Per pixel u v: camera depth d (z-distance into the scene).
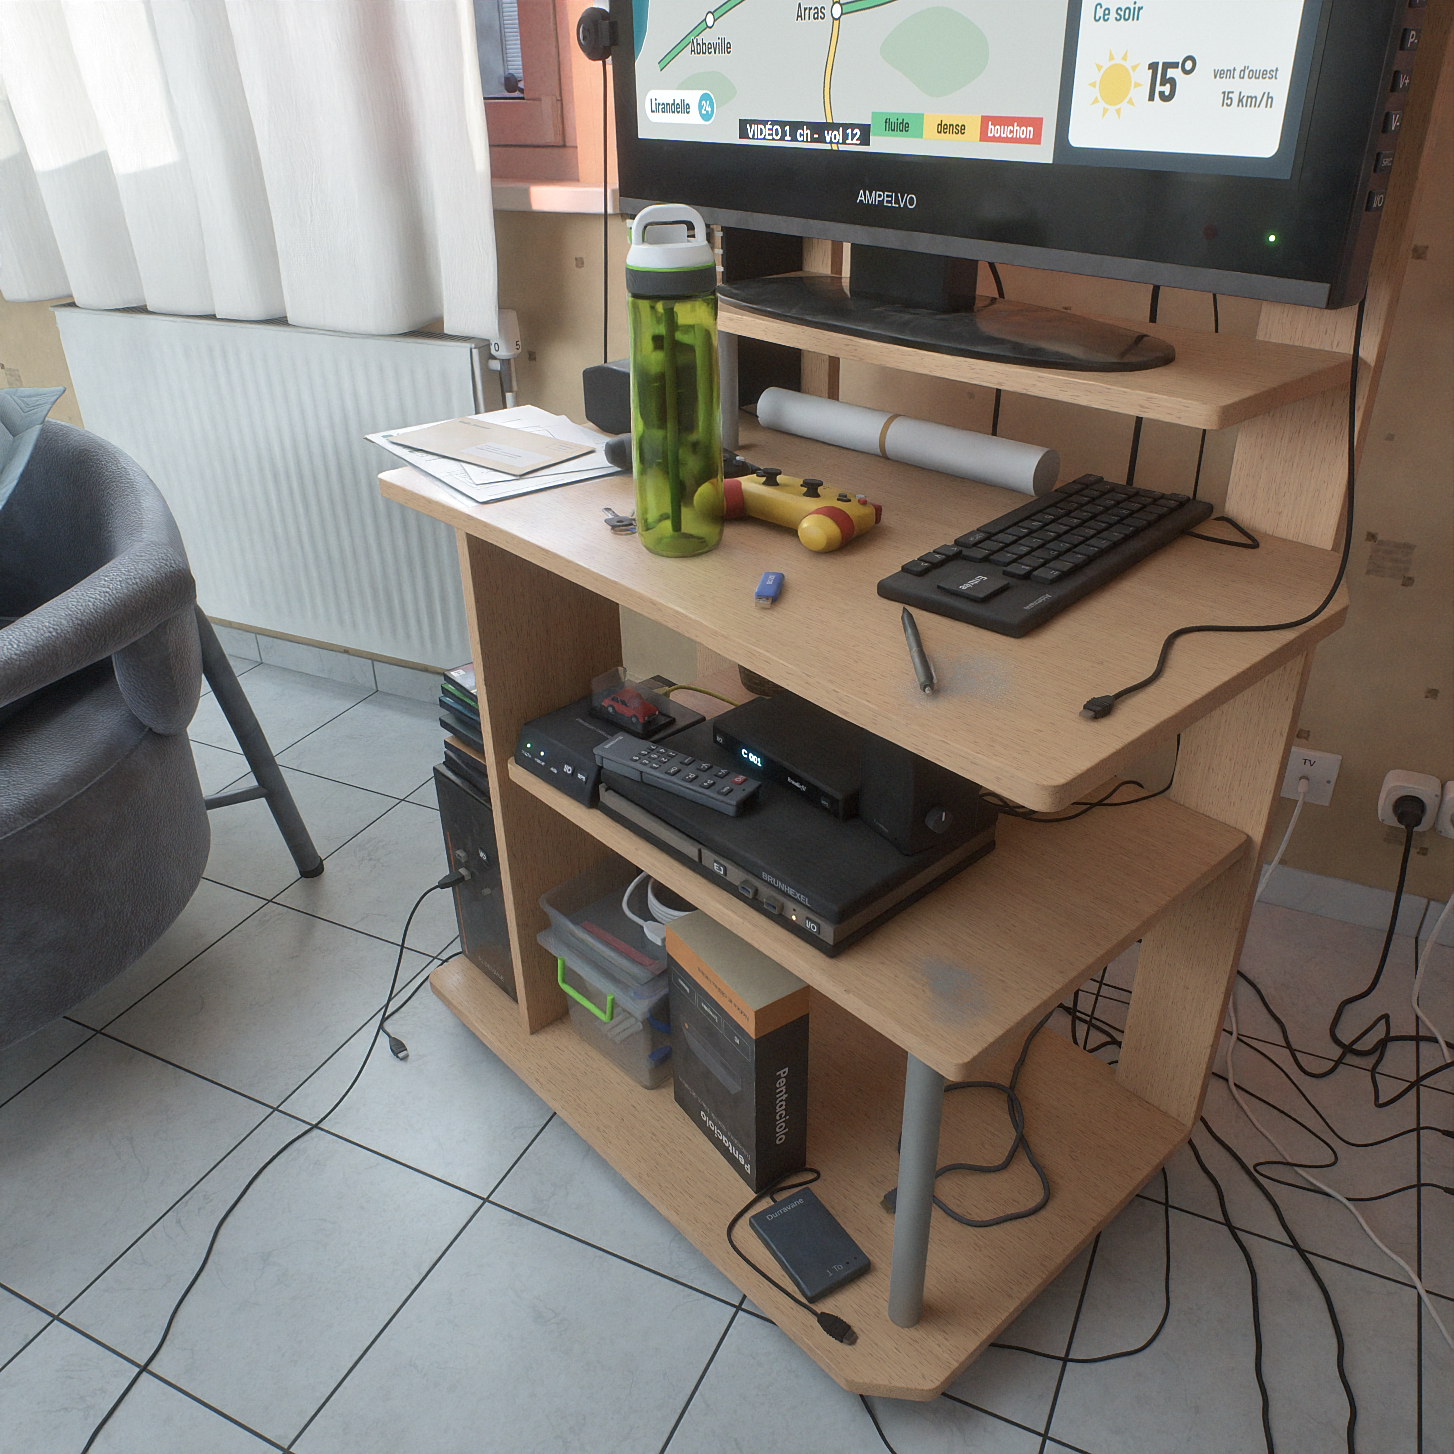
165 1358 1.211
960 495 1.155
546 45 1.760
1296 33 0.725
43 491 1.672
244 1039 1.610
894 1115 1.381
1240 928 1.217
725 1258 1.220
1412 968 1.695
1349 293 0.763
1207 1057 1.303
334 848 1.999
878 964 1.012
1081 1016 1.624
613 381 1.320
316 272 1.876
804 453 1.283
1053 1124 1.365
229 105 1.838
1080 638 0.872
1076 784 0.713
